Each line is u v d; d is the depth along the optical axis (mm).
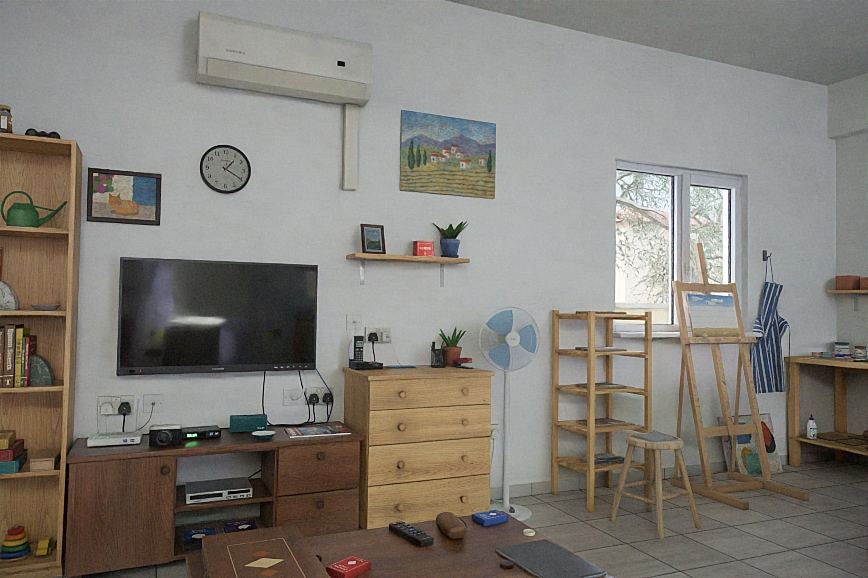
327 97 3343
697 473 4439
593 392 3619
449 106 3735
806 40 4247
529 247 3937
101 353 2977
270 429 3137
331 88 3267
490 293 3818
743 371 4651
